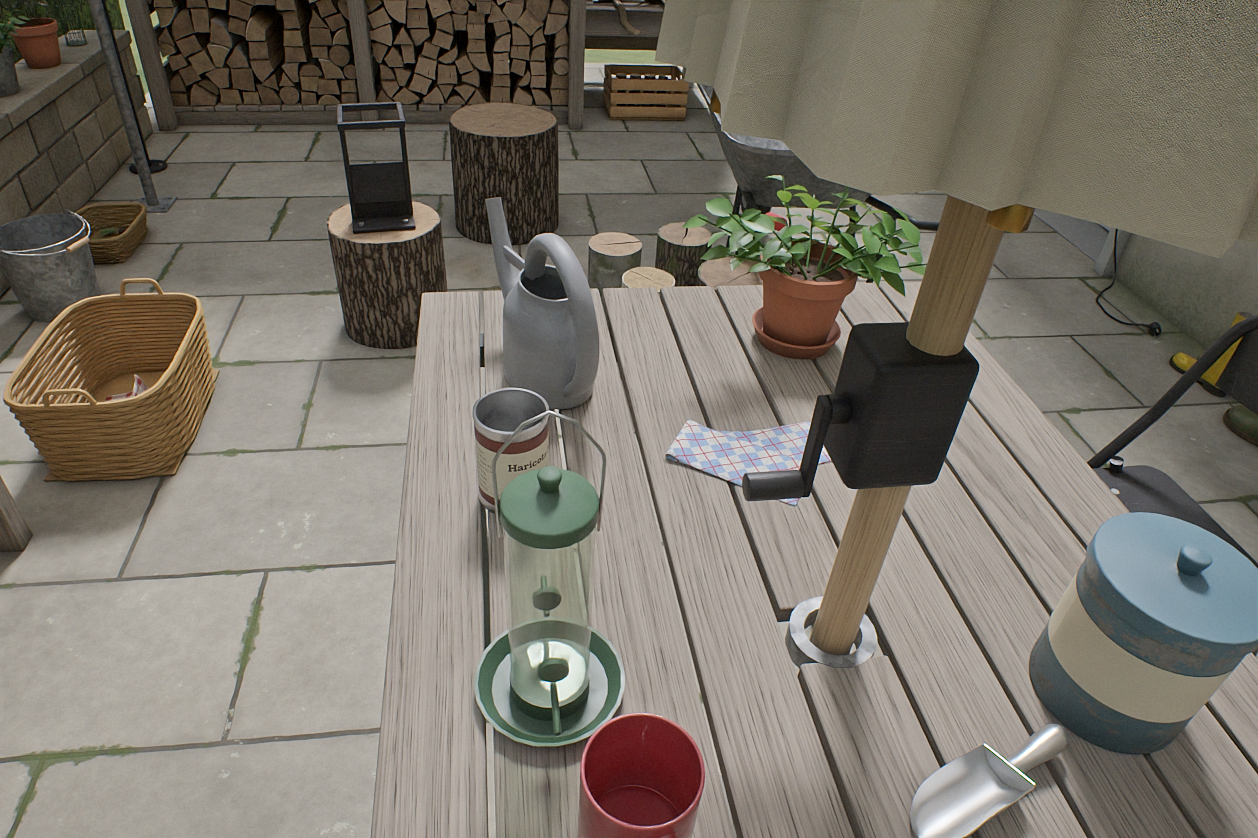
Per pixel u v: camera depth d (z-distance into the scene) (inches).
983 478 36.11
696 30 16.06
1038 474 36.54
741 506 33.93
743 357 42.91
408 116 155.60
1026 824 23.52
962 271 19.34
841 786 24.54
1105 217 11.85
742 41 13.35
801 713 26.17
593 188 135.48
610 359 42.04
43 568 65.25
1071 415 90.94
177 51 145.96
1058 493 35.56
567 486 21.19
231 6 139.98
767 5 12.97
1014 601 30.44
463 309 45.23
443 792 23.42
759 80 13.59
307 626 62.49
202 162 136.11
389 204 89.37
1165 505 52.31
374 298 89.64
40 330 92.98
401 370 90.53
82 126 119.65
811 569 31.21
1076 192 11.90
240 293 102.03
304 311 99.39
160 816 50.14
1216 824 23.69
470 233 116.93
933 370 20.51
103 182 126.02
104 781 51.63
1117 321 109.39
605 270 91.14
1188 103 10.72
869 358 20.90
